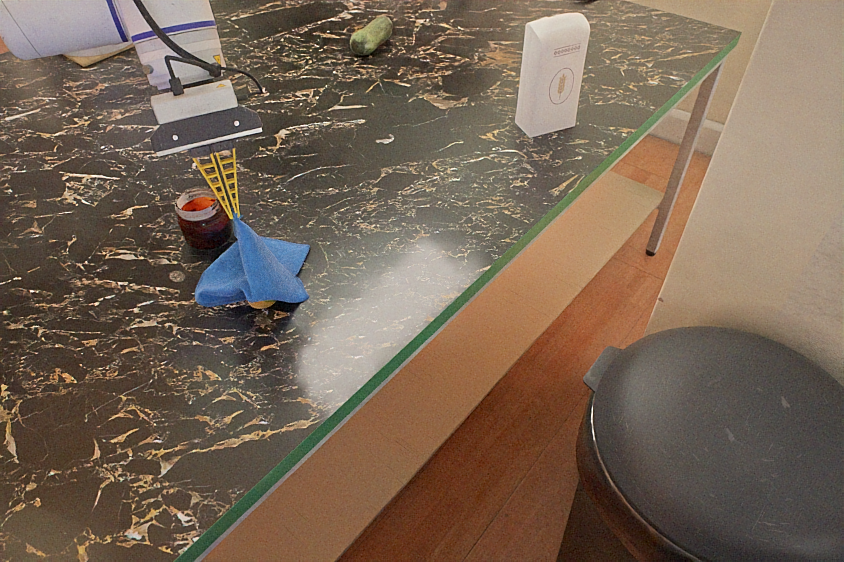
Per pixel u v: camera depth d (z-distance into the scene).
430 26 1.536
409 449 1.290
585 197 1.853
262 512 1.203
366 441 1.305
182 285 0.934
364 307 0.896
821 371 0.839
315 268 0.953
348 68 1.395
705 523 0.708
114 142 1.207
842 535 0.694
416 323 0.873
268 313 0.891
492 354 1.456
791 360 0.843
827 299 0.854
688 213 2.137
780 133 0.765
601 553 0.932
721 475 0.724
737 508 0.705
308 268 0.954
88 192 1.098
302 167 1.137
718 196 0.867
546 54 1.067
